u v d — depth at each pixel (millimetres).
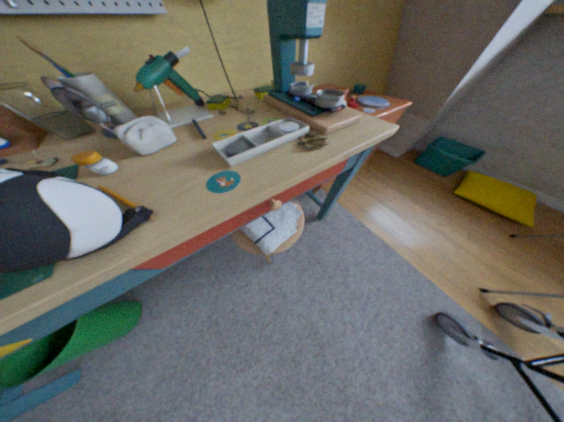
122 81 385
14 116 306
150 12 324
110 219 147
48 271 151
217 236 289
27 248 103
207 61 448
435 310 674
